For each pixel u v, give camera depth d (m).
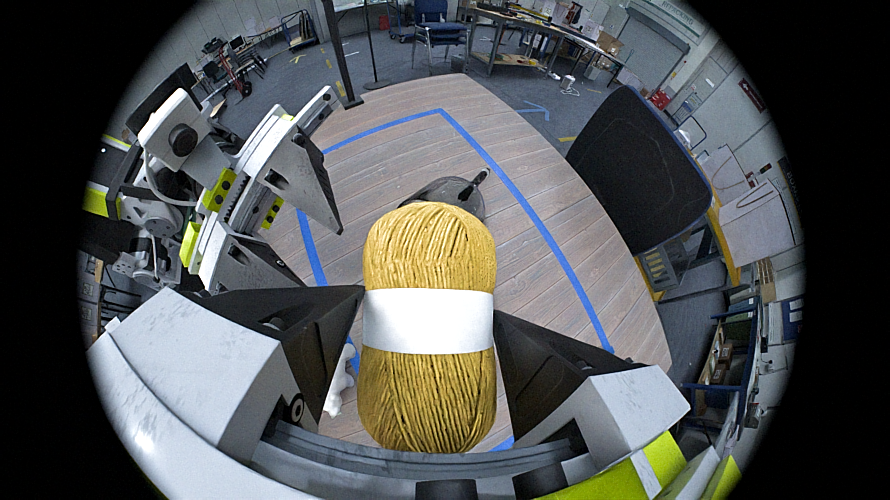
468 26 2.835
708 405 0.685
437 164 0.390
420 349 0.071
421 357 0.071
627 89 0.235
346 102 0.432
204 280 0.079
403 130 0.416
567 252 0.358
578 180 0.415
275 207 0.126
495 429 0.269
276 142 0.084
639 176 0.324
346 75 0.351
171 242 0.157
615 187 0.412
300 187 0.094
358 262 0.327
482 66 1.925
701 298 1.259
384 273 0.080
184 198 0.106
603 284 0.347
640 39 1.970
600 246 0.370
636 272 0.362
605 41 1.540
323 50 2.150
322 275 0.317
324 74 1.769
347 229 0.341
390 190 0.367
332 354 0.058
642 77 3.083
